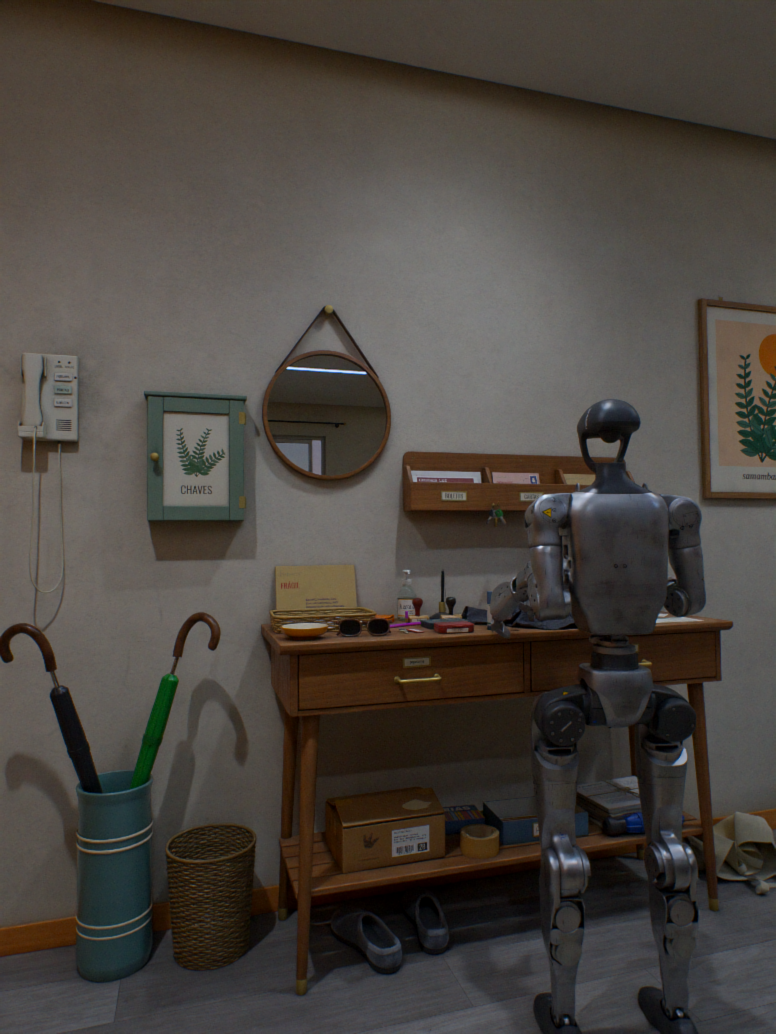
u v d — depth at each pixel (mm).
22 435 1719
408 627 1829
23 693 1760
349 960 1688
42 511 1786
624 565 1369
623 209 2338
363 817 1707
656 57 2068
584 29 1952
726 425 2418
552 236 2254
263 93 1992
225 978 1623
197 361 1913
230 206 1953
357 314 2052
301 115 2022
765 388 2473
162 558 1869
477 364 2161
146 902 1679
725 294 2452
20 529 1770
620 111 2348
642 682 1377
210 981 1613
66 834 1778
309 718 1596
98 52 1864
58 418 1781
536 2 1852
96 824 1622
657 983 1589
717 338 2419
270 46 2002
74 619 1800
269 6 1857
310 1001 1539
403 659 1641
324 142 2040
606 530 1366
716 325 2419
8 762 1744
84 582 1810
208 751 1887
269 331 1974
